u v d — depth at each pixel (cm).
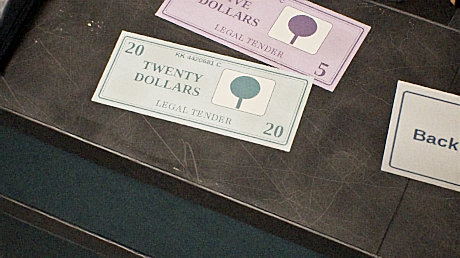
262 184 85.1
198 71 90.3
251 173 85.6
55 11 94.1
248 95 88.9
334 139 86.7
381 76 89.2
